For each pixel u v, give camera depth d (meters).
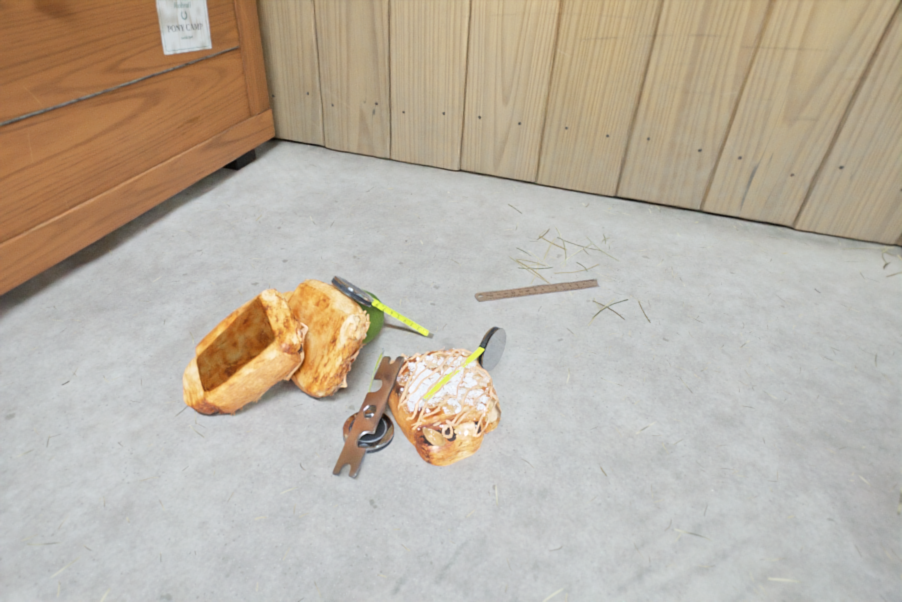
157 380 0.595
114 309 0.690
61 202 0.700
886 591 0.441
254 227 0.863
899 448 0.555
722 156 0.881
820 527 0.482
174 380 0.596
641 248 0.849
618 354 0.653
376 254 0.811
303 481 0.501
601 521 0.479
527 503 0.491
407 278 0.764
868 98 0.782
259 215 0.894
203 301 0.709
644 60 0.847
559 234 0.875
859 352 0.670
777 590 0.437
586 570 0.444
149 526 0.462
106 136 0.739
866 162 0.823
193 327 0.667
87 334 0.651
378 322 0.634
